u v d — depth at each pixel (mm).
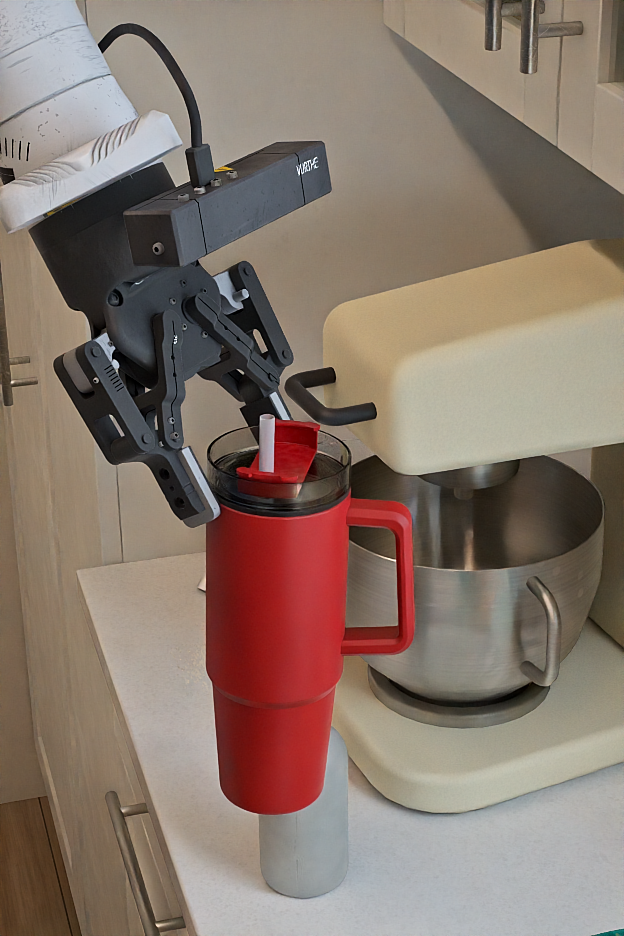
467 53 1351
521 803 1356
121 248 883
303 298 1630
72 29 886
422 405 1241
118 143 843
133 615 1606
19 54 873
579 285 1306
